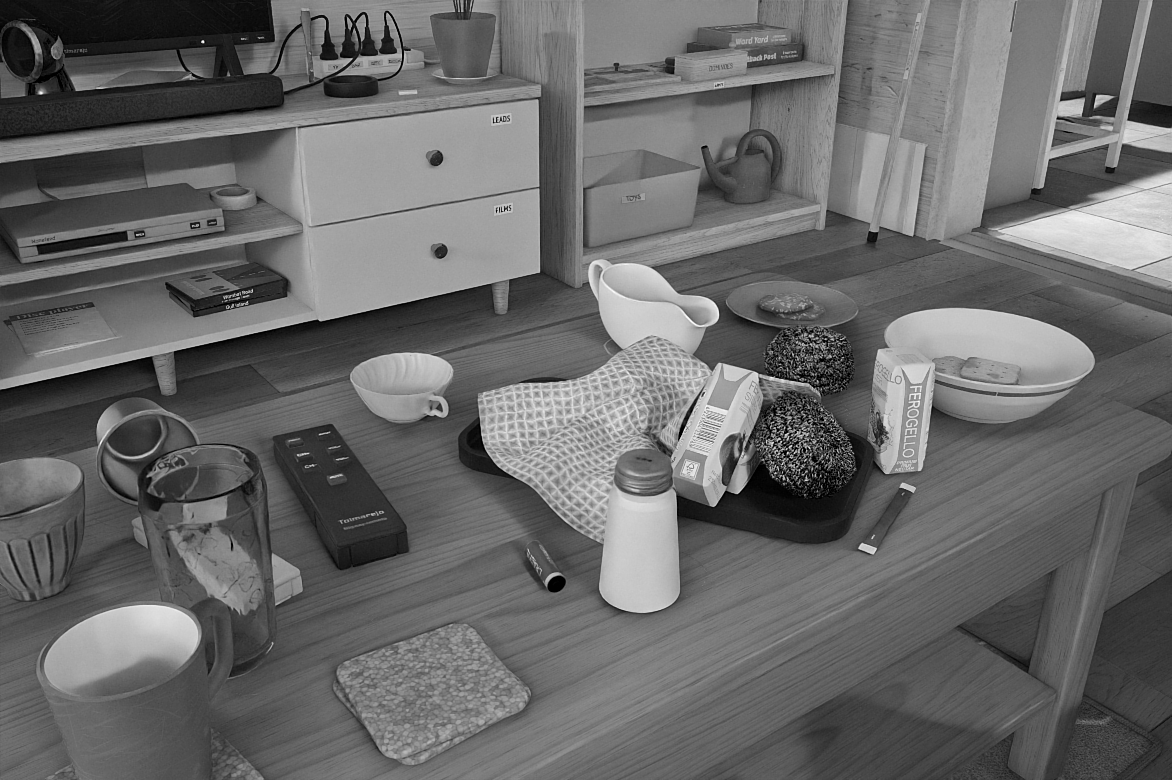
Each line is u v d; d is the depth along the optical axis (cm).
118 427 93.4
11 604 77.2
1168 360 227.3
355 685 68.5
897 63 292.5
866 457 93.8
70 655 59.2
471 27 217.5
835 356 106.7
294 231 208.0
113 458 93.2
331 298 213.9
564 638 74.5
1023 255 286.2
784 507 88.7
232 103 194.5
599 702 68.8
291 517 87.8
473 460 93.9
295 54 236.0
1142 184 353.8
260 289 216.1
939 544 85.3
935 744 107.5
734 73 271.1
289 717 67.3
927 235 298.1
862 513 89.2
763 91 310.0
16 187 209.7
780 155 306.6
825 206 303.6
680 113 301.2
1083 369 102.7
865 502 90.8
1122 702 133.7
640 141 296.5
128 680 62.3
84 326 205.2
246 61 230.5
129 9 197.6
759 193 301.8
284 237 218.6
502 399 96.8
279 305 217.5
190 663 56.6
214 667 65.2
